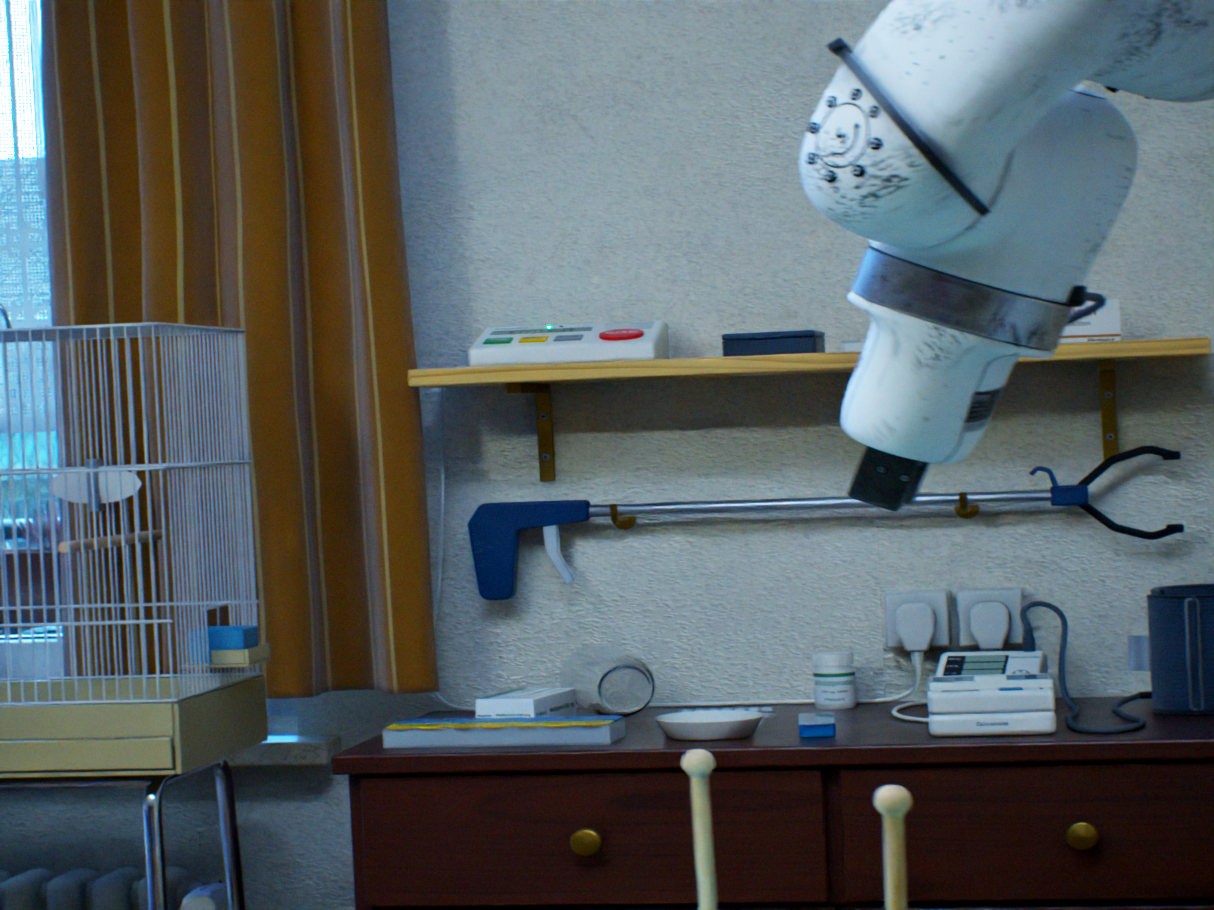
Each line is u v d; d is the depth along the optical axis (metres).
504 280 3.216
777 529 3.173
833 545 3.163
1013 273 1.049
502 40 3.212
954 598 3.143
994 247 1.046
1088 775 2.717
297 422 3.080
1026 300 1.054
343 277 3.120
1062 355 2.920
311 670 3.080
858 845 2.753
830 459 3.162
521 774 2.805
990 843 2.733
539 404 3.203
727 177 3.174
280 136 3.067
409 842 2.824
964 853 2.737
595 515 3.158
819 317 3.161
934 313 1.053
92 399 3.125
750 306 3.173
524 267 3.213
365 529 3.114
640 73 3.187
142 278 3.085
